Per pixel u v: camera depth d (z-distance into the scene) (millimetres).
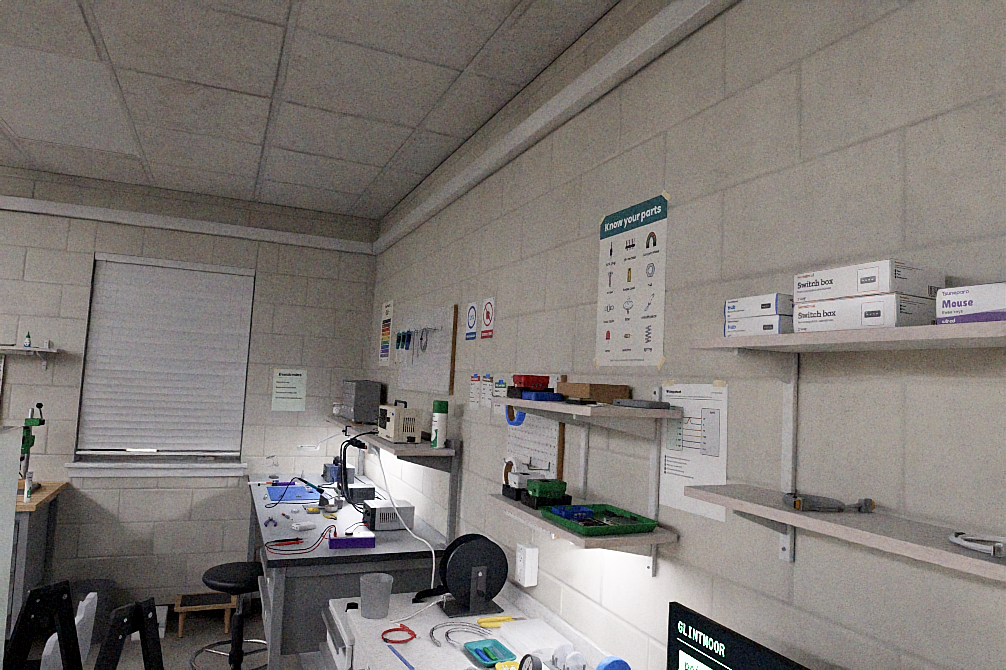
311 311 4329
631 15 1744
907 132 984
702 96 1445
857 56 1077
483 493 2428
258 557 4105
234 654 2897
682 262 1465
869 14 1060
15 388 3609
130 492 3824
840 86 1105
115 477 3796
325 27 2018
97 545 3736
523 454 2085
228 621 3732
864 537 829
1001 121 857
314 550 2449
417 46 2112
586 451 1768
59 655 2350
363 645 1728
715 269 1363
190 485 3964
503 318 2397
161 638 3603
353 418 3819
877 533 818
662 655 1414
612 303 1718
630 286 1647
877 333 837
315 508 3135
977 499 849
